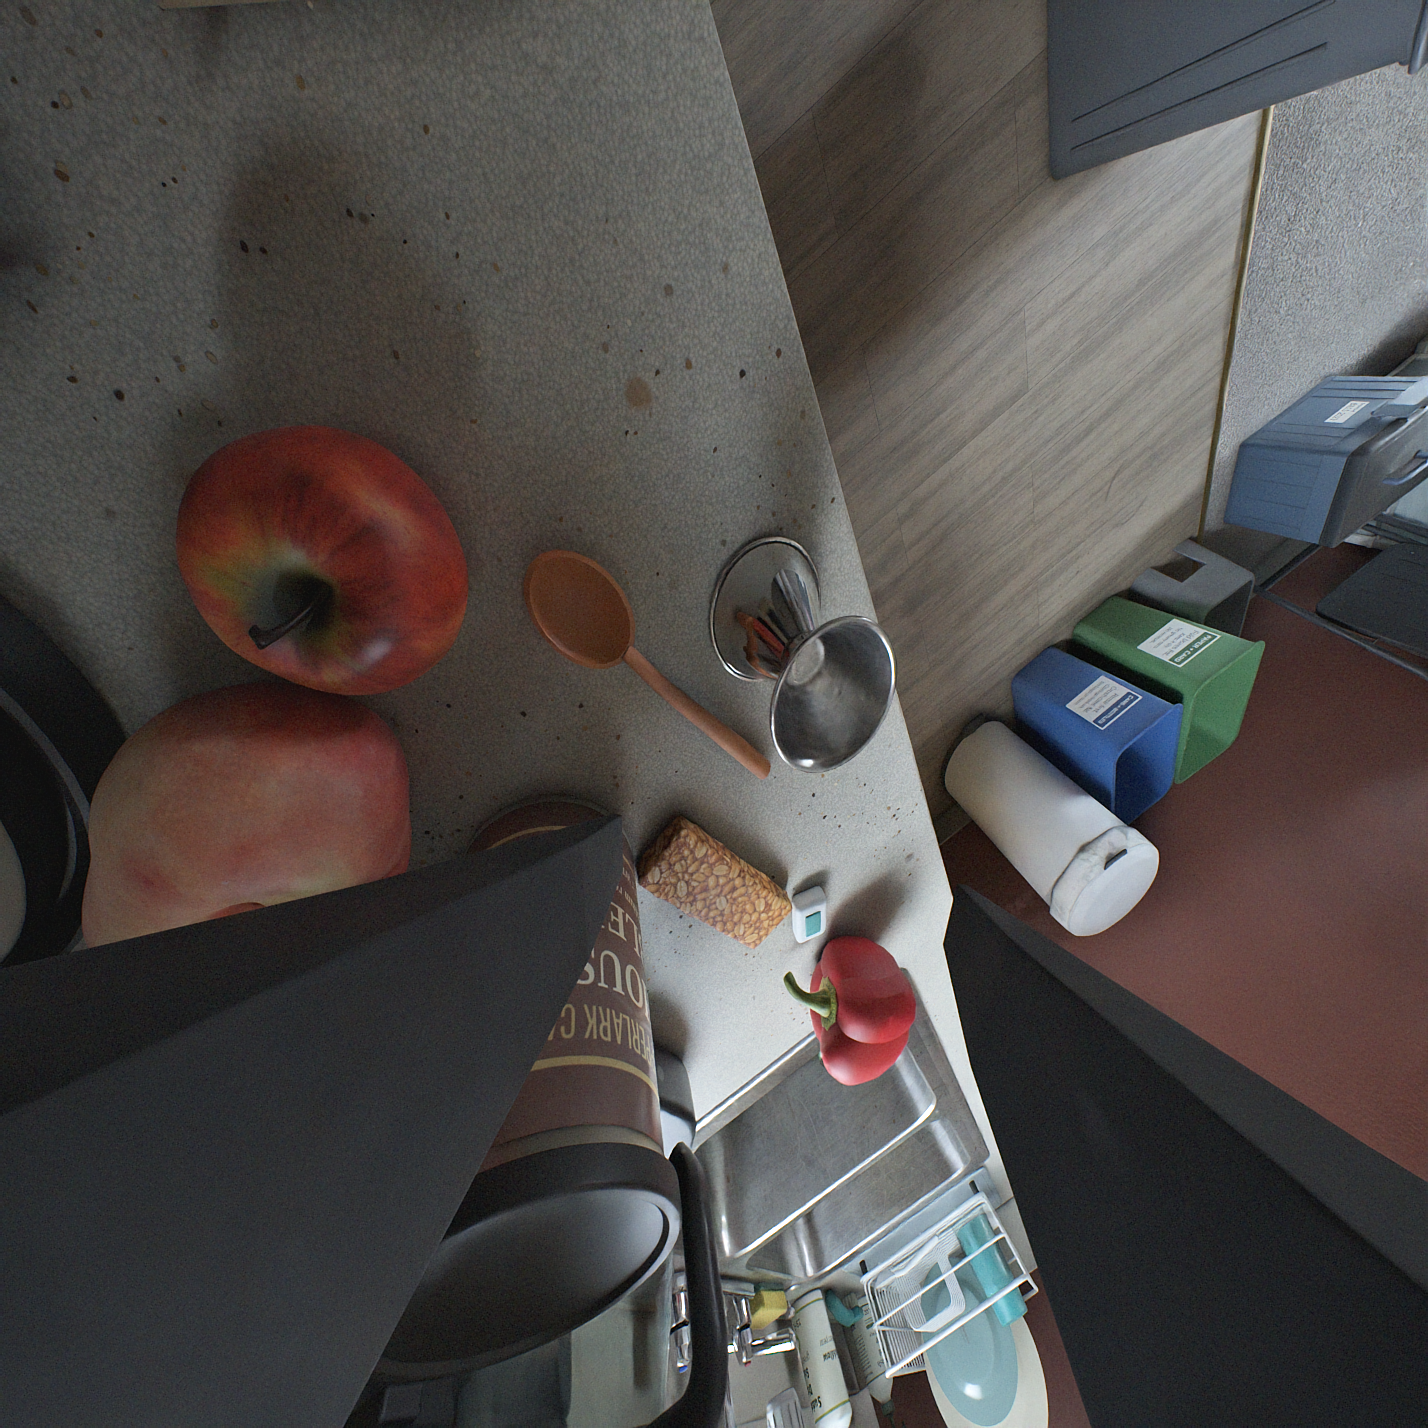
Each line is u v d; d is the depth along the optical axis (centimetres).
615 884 7.9
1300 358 144.6
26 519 13.6
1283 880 130.9
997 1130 5.3
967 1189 93.2
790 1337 66.6
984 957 5.8
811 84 83.1
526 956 5.5
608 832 7.4
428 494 14.0
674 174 14.6
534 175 13.7
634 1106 15.0
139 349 12.8
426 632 13.3
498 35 12.3
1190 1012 126.1
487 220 13.8
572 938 6.4
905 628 144.5
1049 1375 106.1
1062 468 135.9
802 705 18.6
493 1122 5.3
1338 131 116.3
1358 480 131.4
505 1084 5.4
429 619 13.2
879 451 116.9
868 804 31.0
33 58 10.5
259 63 11.4
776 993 38.2
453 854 23.0
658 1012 34.3
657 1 12.9
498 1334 15.1
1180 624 145.9
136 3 10.6
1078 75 88.3
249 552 10.7
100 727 15.7
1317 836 132.2
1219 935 131.5
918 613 143.4
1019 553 145.0
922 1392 114.2
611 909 19.9
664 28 13.2
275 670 12.2
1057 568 152.7
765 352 17.5
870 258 97.8
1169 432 141.9
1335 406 142.6
